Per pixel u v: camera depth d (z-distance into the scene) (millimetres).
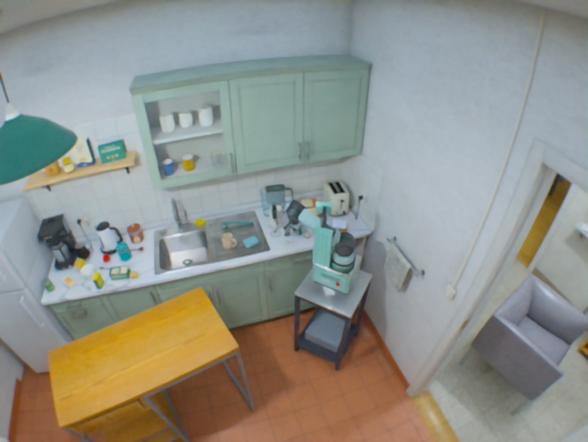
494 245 1297
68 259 2153
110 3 1537
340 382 2385
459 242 1551
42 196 2058
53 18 1454
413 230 1942
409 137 1792
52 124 691
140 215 2439
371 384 2354
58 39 1538
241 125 1978
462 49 1234
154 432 1639
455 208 1539
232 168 2077
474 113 1279
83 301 2037
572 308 1930
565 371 2166
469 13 1124
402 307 2218
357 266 2043
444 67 1378
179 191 2436
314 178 2761
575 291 2601
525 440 1777
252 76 1808
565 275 2721
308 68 1865
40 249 2090
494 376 2275
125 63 1782
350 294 2131
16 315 1828
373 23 1820
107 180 2183
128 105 1943
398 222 2093
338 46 2145
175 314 1778
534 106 972
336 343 2412
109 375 1439
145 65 1834
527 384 1793
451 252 1625
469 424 1983
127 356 1540
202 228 2514
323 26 2029
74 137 734
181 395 2285
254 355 2600
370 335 2728
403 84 1720
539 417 1897
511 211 1174
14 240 1740
